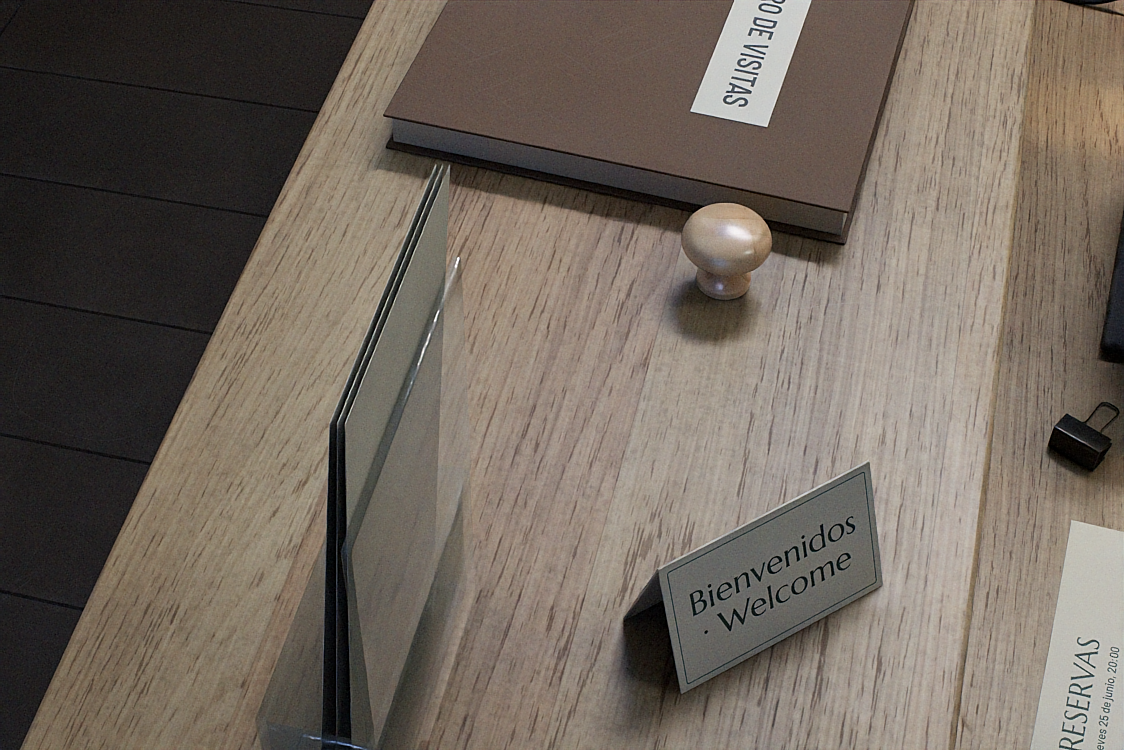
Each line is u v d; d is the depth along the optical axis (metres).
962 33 0.948
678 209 0.864
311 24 2.669
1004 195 0.870
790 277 0.836
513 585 0.729
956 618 0.717
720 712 0.692
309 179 0.878
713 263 0.803
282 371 0.801
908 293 0.829
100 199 2.437
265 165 2.477
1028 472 1.157
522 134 0.867
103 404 2.210
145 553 0.739
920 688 0.697
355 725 0.615
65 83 2.591
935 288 0.831
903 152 0.889
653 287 0.832
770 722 0.689
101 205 2.430
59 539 2.082
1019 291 1.258
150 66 2.612
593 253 0.846
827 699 0.695
